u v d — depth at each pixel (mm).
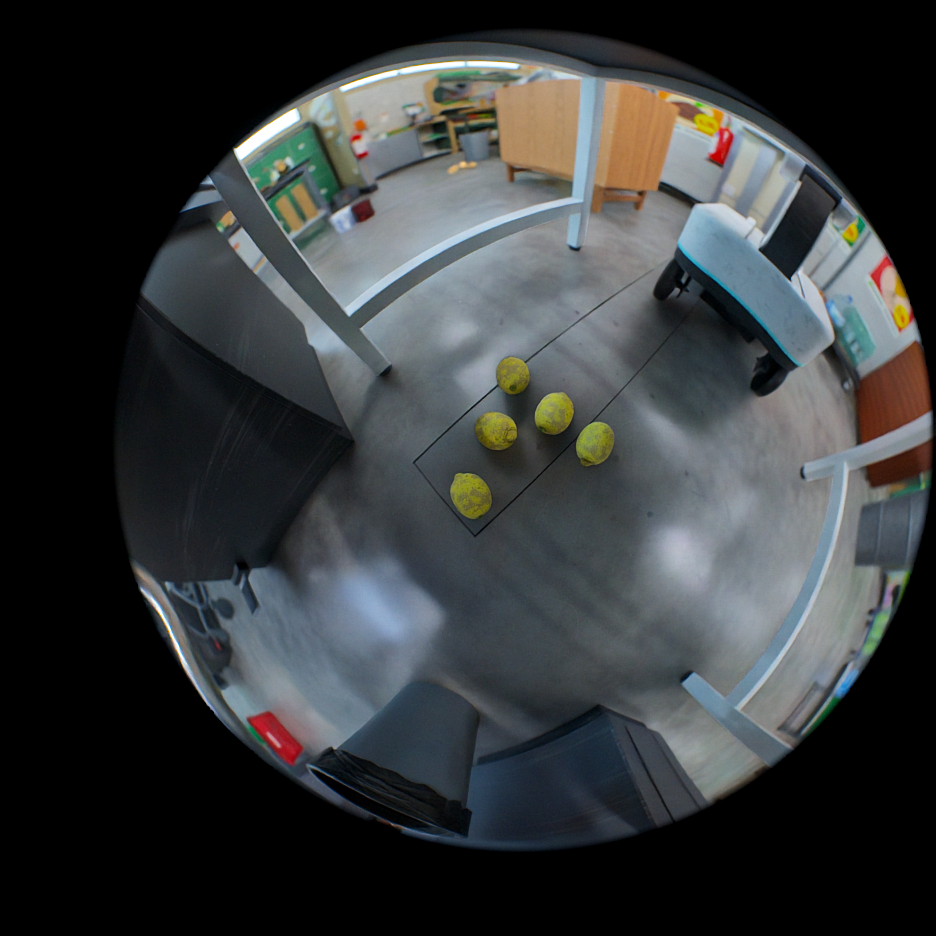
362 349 451
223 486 197
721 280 351
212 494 171
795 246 140
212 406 135
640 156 458
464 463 503
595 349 572
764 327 329
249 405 206
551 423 453
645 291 639
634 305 618
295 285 219
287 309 451
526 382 488
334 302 312
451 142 1722
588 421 521
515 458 503
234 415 184
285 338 364
